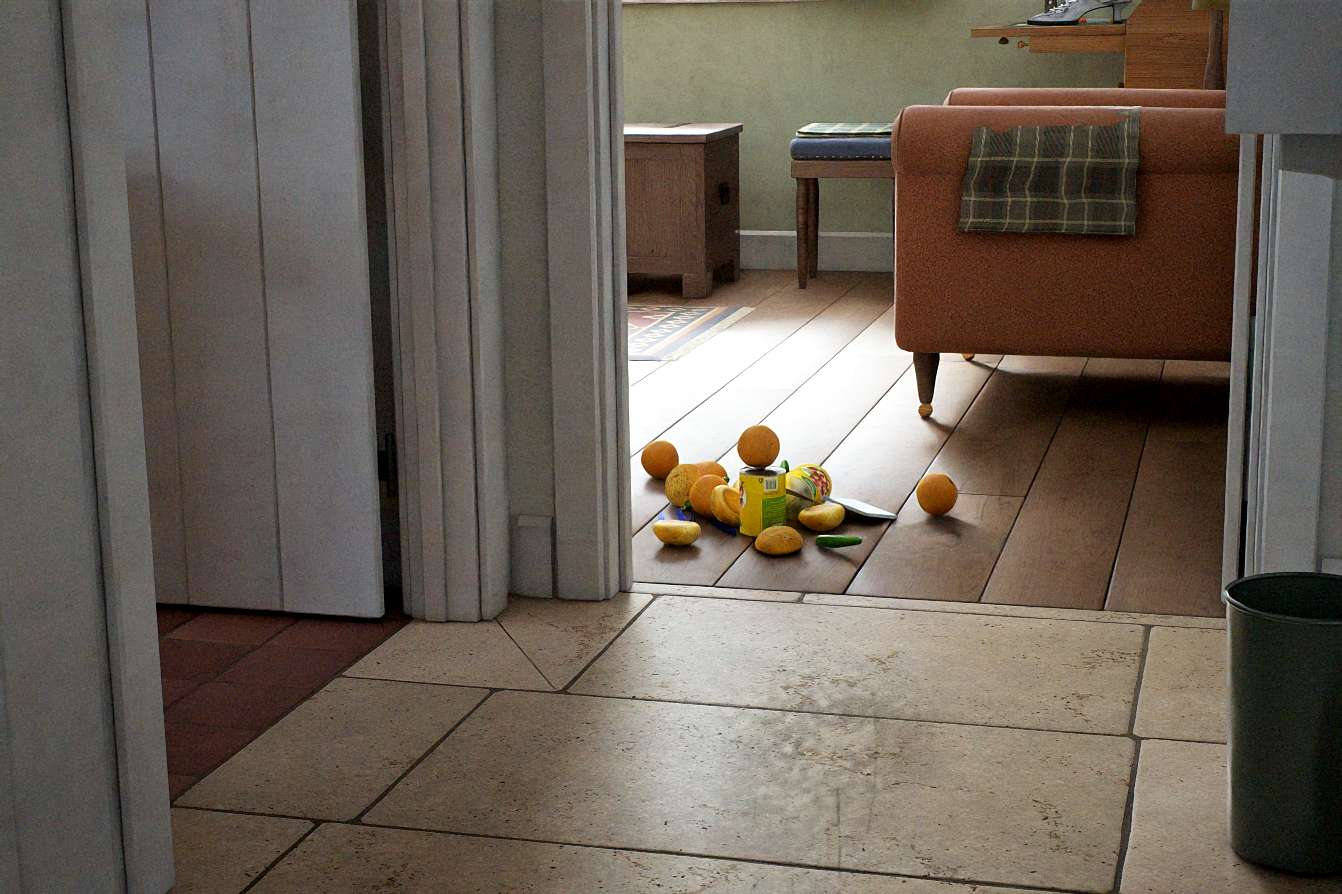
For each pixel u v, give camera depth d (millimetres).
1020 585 3109
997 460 3922
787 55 6455
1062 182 4052
